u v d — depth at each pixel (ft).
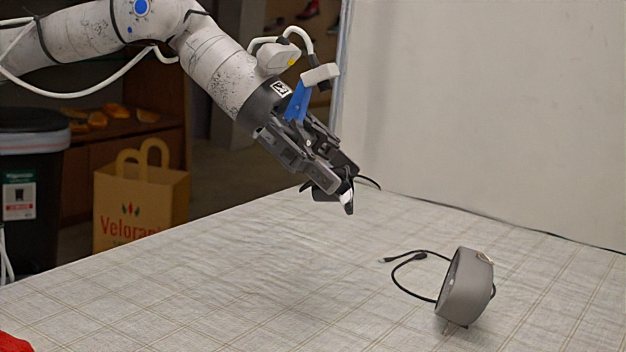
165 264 3.186
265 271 3.227
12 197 7.469
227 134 15.533
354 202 4.408
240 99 2.634
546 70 4.031
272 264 3.315
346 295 3.063
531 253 3.819
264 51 2.541
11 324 2.513
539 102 4.081
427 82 4.480
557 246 3.974
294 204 4.245
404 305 3.022
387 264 3.460
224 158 14.850
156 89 11.790
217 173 13.677
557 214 4.164
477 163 4.392
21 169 7.428
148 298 2.838
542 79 4.050
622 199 3.938
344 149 4.917
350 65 4.782
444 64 4.415
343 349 2.600
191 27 2.859
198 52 2.673
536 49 4.038
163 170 8.608
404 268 3.431
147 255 3.264
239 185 13.042
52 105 11.032
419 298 3.094
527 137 4.149
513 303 3.151
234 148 15.619
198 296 2.905
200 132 15.970
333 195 2.659
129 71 12.077
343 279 3.228
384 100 4.645
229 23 14.996
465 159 4.448
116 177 8.074
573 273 3.585
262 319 2.766
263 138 2.517
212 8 15.255
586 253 3.906
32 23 2.870
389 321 2.860
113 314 2.675
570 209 4.093
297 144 2.585
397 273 3.361
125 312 2.701
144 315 2.695
